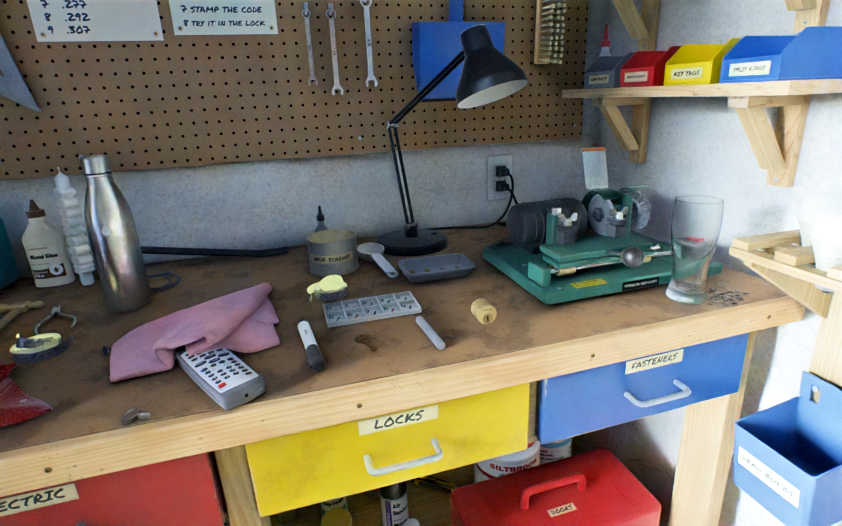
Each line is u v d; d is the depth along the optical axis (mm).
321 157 1104
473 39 840
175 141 985
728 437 887
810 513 690
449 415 655
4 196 941
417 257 1025
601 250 784
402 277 914
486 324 715
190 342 604
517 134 1209
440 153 1186
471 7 1086
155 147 977
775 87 658
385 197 1177
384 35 1048
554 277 804
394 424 632
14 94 863
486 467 1168
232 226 1089
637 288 793
